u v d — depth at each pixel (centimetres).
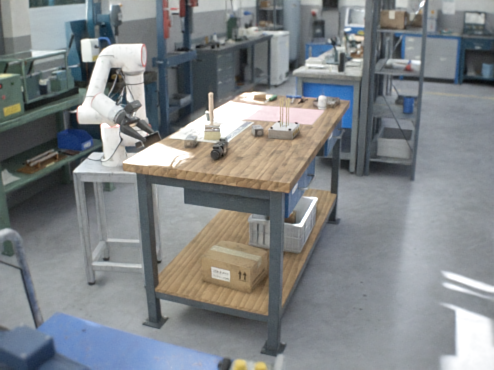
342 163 480.5
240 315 229.3
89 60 421.4
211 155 223.1
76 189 265.4
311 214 295.0
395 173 452.7
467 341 228.0
